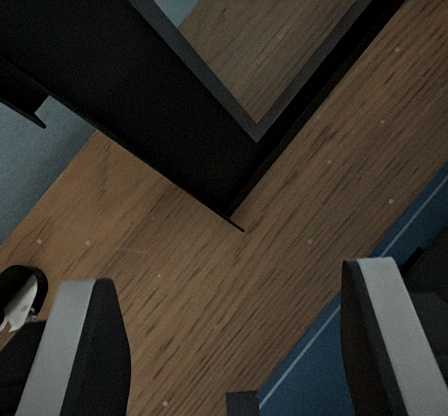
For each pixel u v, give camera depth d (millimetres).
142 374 360
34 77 212
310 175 357
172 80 270
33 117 220
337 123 358
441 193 338
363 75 360
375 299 79
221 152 327
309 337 341
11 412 74
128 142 273
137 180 381
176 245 368
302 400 337
